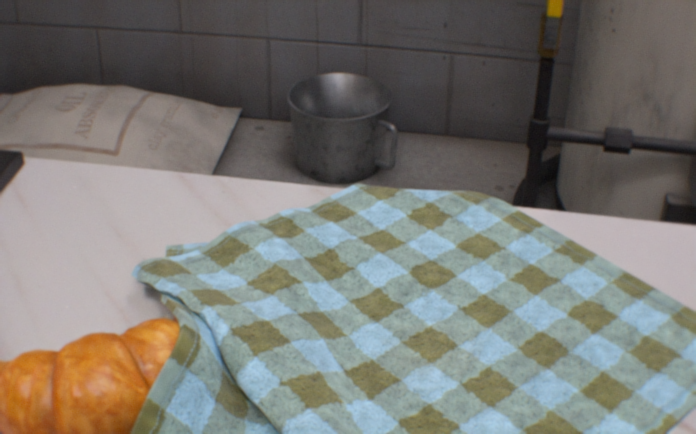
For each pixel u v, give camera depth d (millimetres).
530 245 647
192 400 492
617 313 588
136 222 671
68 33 2262
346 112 2185
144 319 586
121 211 682
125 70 2293
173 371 488
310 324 557
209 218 676
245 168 2123
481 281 614
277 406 494
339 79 2150
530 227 664
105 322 583
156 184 712
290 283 587
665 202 1550
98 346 485
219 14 2176
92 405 466
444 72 2165
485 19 2081
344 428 491
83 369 472
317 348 540
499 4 2057
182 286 567
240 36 2198
